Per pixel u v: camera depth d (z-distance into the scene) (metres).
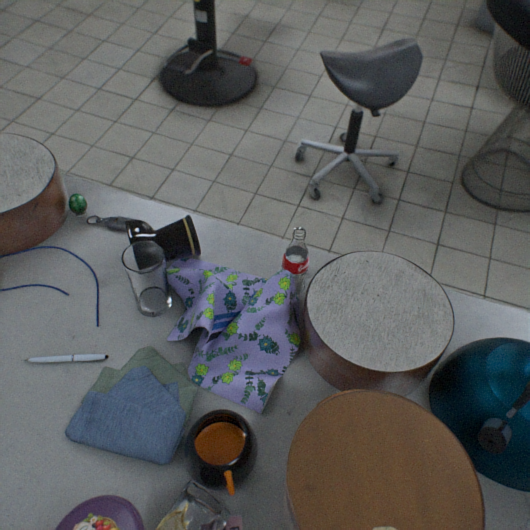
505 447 0.788
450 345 1.025
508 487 0.868
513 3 1.846
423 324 0.917
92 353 0.983
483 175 2.555
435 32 3.366
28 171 1.114
